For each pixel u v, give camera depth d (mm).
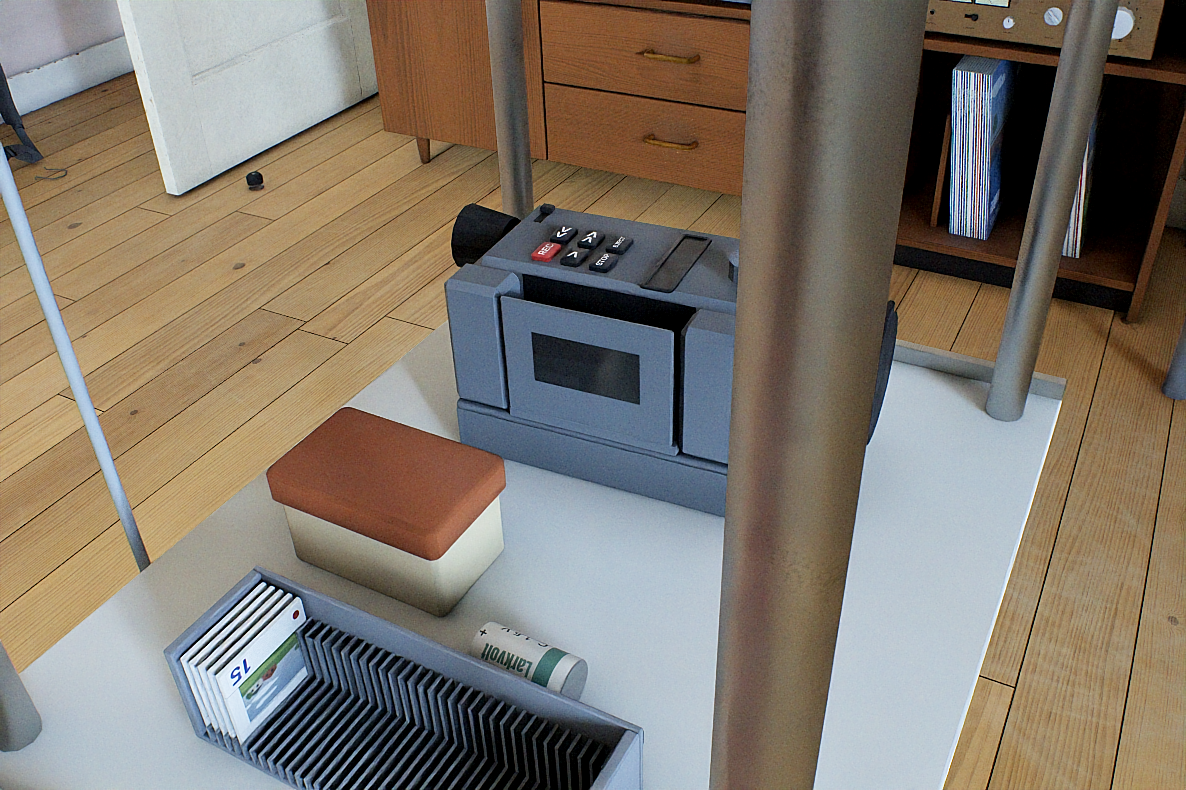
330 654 460
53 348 1932
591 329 535
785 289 143
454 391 679
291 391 1791
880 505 576
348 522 507
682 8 2009
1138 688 1225
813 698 192
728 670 193
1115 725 1184
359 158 2619
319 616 464
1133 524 1454
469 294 560
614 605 523
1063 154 538
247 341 1928
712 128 2090
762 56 130
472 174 2512
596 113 2200
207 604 531
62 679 493
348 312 2001
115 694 485
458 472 516
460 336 579
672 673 487
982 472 596
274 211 2383
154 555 1469
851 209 135
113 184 2548
